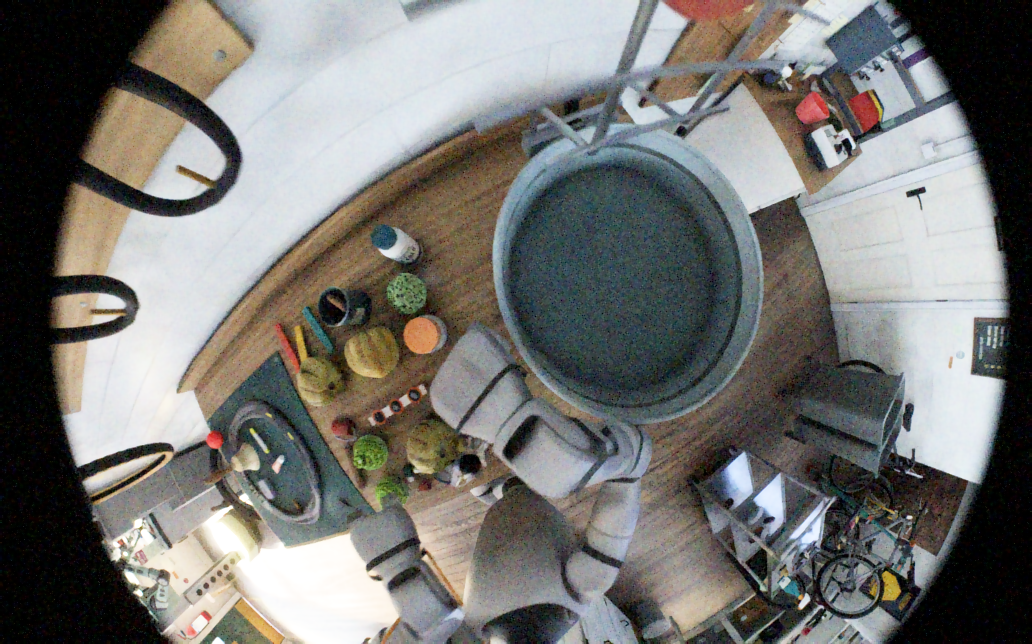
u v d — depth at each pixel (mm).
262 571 1229
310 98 181
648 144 356
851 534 1195
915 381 761
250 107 135
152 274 153
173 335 259
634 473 262
